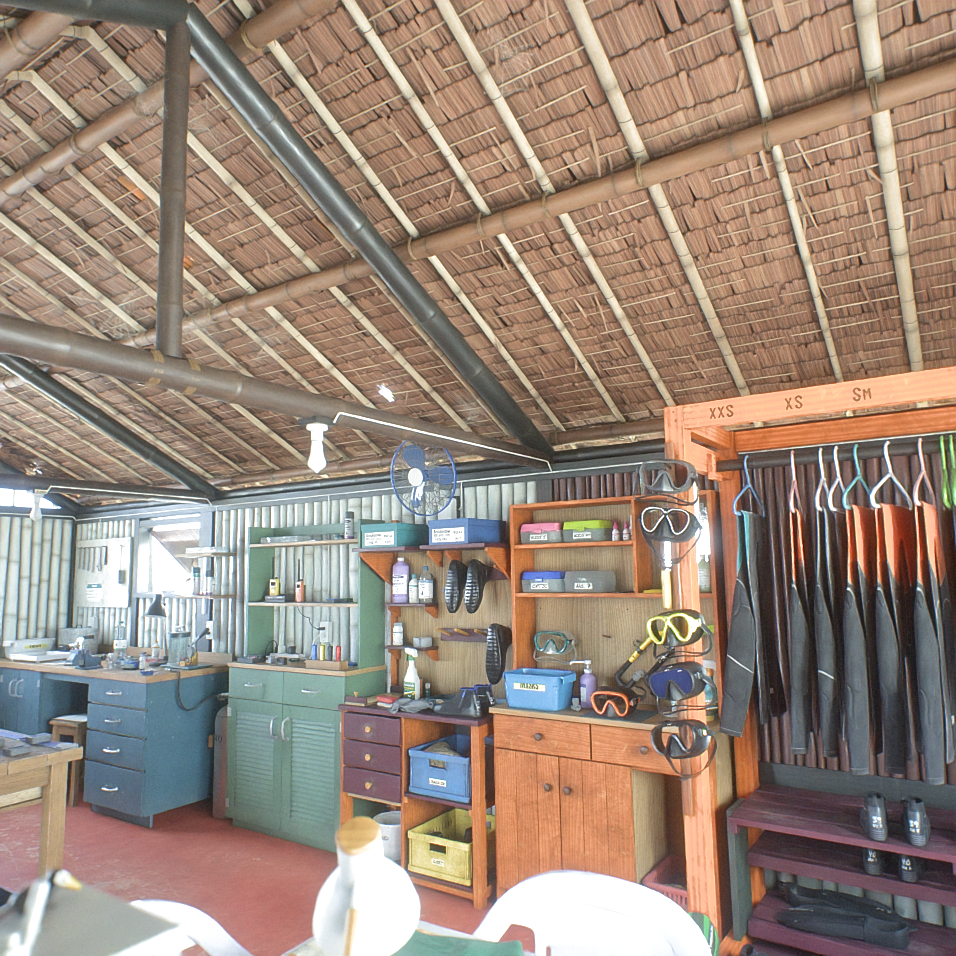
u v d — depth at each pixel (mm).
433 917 3165
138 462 5508
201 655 5092
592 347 3219
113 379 4440
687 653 2485
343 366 3790
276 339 3735
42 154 2929
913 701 2536
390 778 3553
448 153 2508
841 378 3006
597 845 2980
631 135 2293
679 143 2309
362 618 4068
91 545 6025
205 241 3195
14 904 566
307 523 4682
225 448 4957
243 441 4778
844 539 2957
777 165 2272
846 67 2009
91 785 4633
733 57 2050
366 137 2560
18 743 2948
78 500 6300
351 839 994
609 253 2763
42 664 5140
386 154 2603
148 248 3353
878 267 2528
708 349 3068
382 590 4222
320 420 2419
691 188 2437
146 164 2909
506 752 3253
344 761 3726
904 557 2531
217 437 4841
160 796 4430
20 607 5855
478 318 3196
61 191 3156
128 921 562
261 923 3142
